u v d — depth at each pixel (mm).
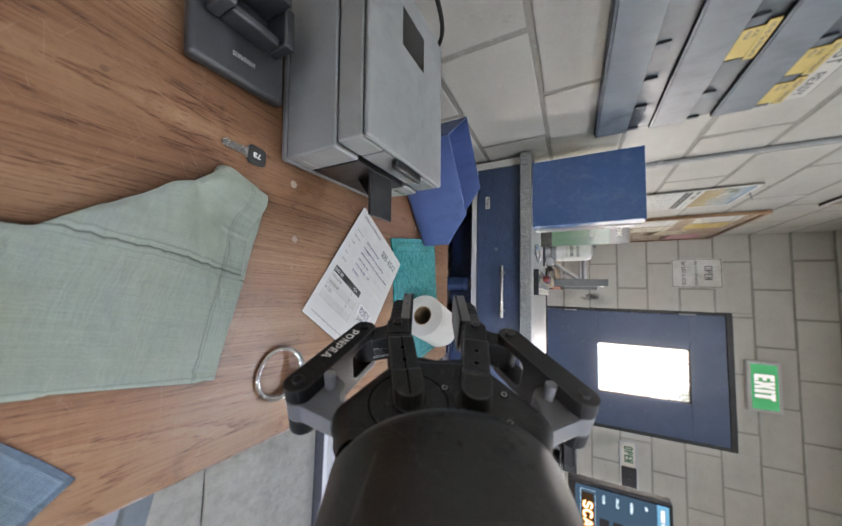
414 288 700
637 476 2332
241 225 334
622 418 2414
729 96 679
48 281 209
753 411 2080
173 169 280
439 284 843
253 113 352
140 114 259
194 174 296
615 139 909
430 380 130
